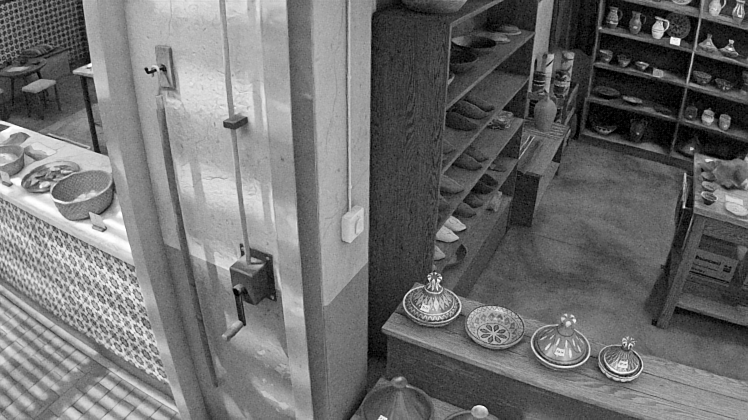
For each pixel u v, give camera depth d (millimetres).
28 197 2530
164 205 1859
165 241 1955
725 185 2880
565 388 1869
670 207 4352
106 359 2888
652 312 3286
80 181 2537
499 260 3739
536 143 4127
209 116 1564
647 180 4732
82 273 2519
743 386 1815
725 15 4381
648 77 4718
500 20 3311
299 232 1600
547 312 3306
